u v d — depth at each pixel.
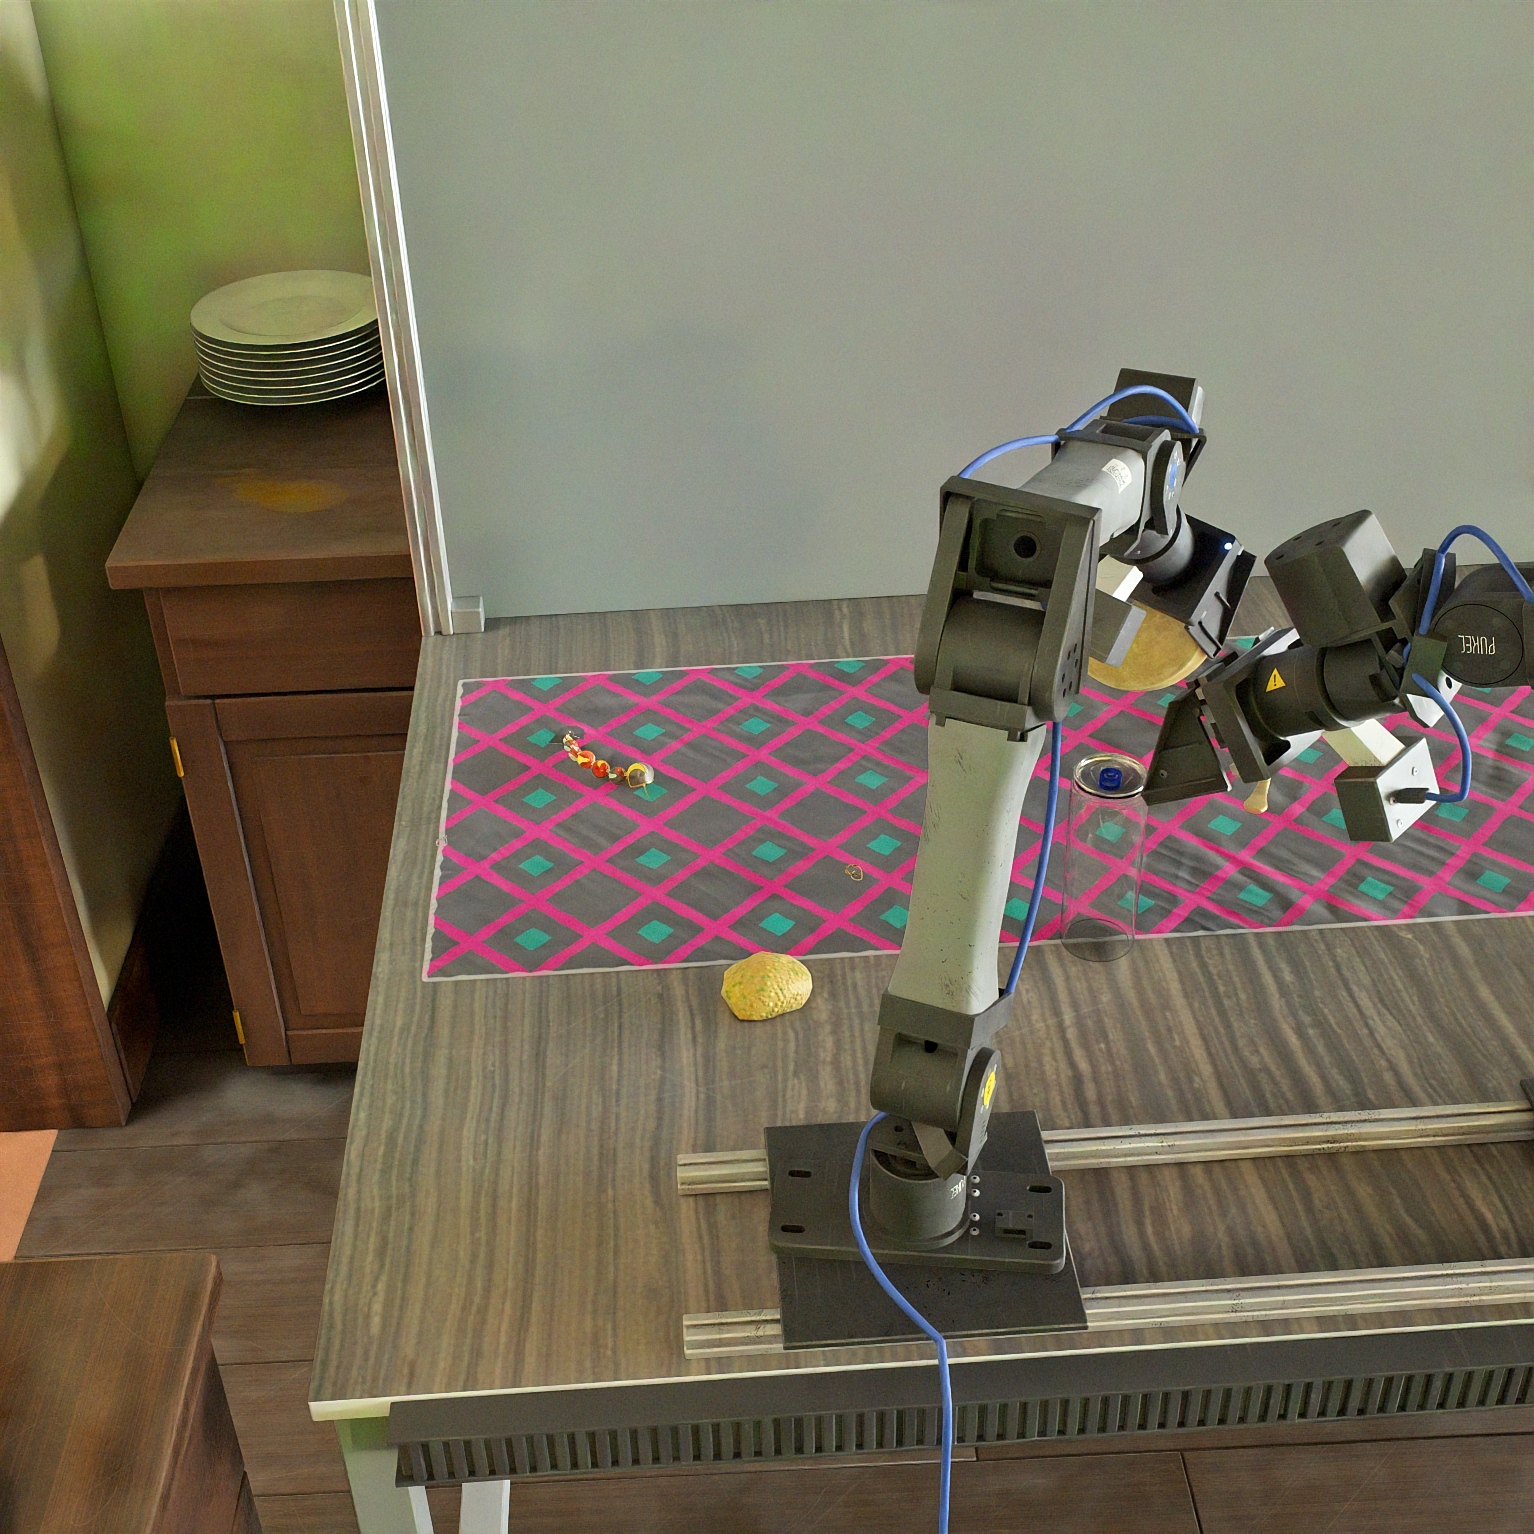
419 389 1.836
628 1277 1.301
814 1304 1.245
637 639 1.967
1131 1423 1.240
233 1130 2.535
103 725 2.557
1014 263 1.835
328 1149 2.503
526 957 1.569
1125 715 1.831
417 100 1.720
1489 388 1.936
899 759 1.782
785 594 2.015
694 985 1.537
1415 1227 1.318
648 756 1.796
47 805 2.305
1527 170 1.816
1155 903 1.604
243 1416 2.174
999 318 1.864
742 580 2.003
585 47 1.704
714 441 1.916
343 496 2.210
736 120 1.746
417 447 1.868
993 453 1.245
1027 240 1.824
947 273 1.836
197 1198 2.441
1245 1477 2.079
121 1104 2.531
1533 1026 1.475
